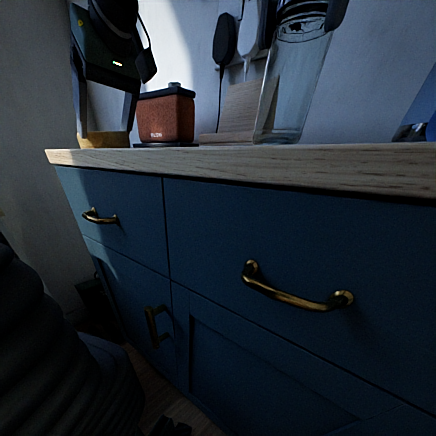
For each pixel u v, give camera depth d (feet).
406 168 0.375
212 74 1.458
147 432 2.486
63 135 2.470
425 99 0.640
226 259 0.817
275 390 1.104
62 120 2.395
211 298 1.026
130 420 1.320
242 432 1.805
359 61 1.005
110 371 0.971
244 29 1.155
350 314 0.595
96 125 2.631
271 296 0.606
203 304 1.107
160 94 1.382
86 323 4.072
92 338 1.265
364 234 0.476
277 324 0.813
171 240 1.000
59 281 3.381
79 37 0.892
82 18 0.863
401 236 0.435
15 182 2.395
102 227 1.490
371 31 0.939
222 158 0.600
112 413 1.032
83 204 1.507
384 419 0.704
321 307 0.543
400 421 0.666
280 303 0.748
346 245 0.512
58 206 2.818
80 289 3.368
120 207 1.167
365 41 0.964
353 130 1.138
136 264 1.426
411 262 0.446
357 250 0.502
